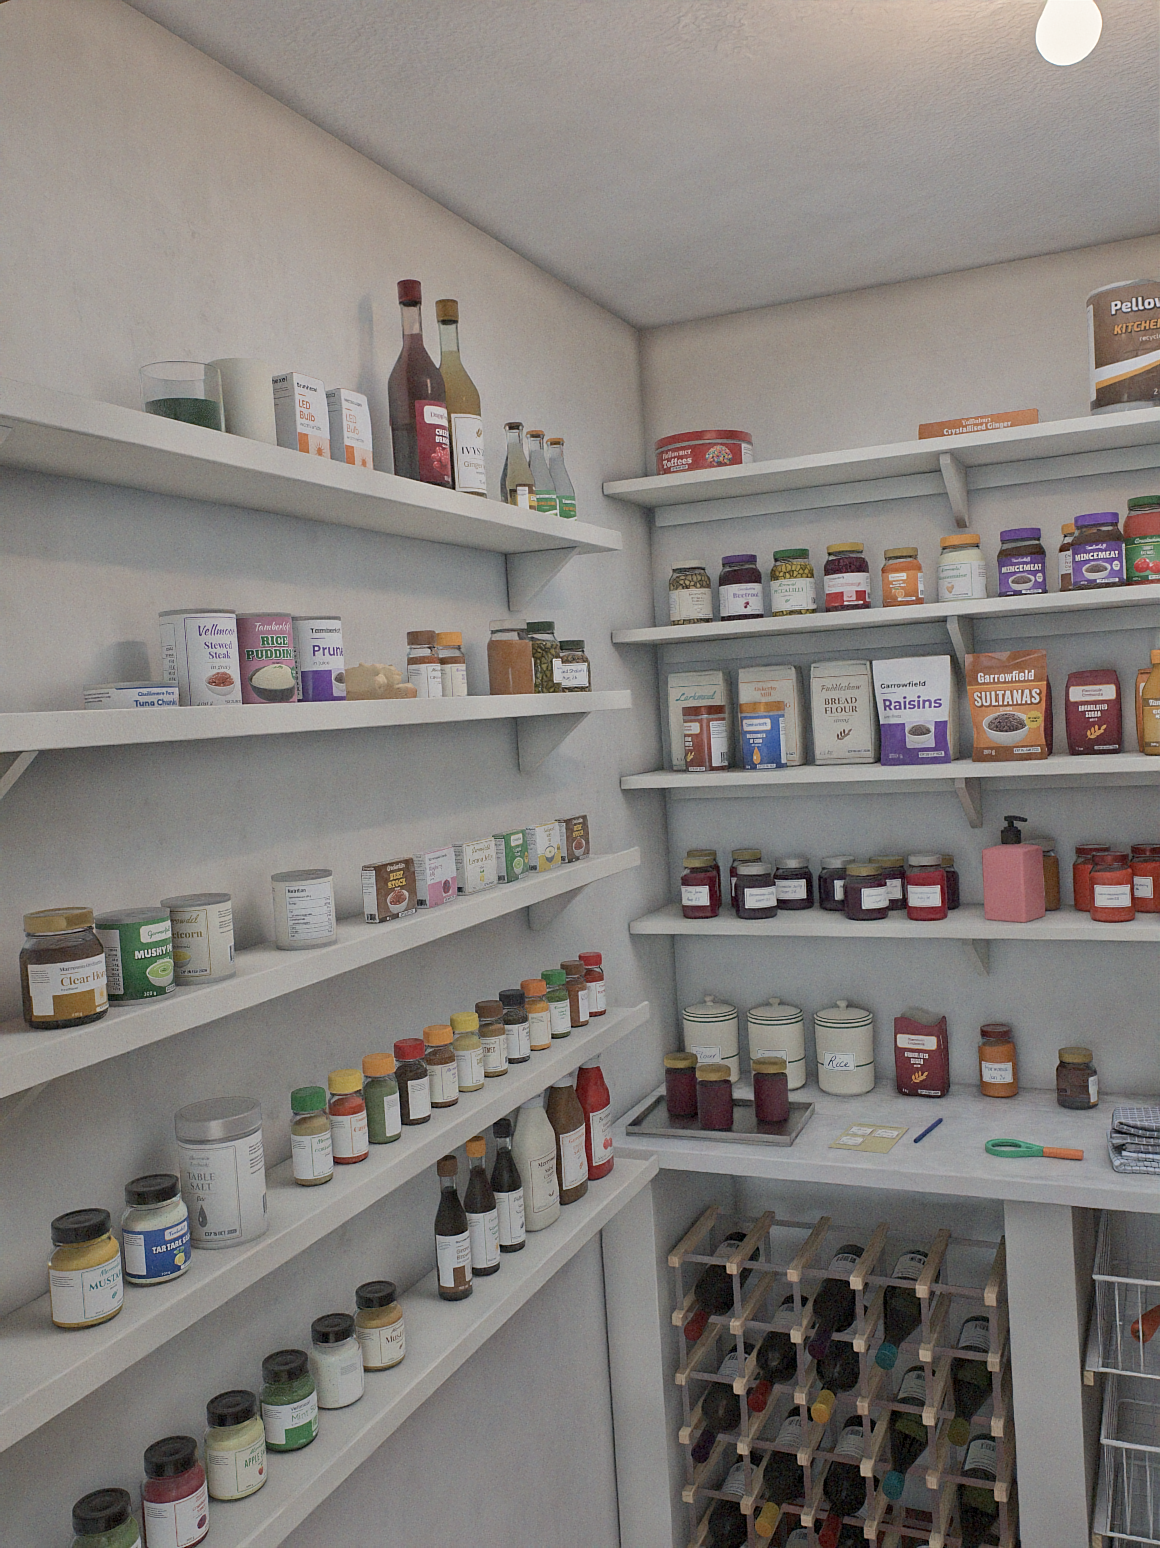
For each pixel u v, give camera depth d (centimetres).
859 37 157.8
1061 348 243.0
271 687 142.0
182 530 145.8
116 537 136.6
